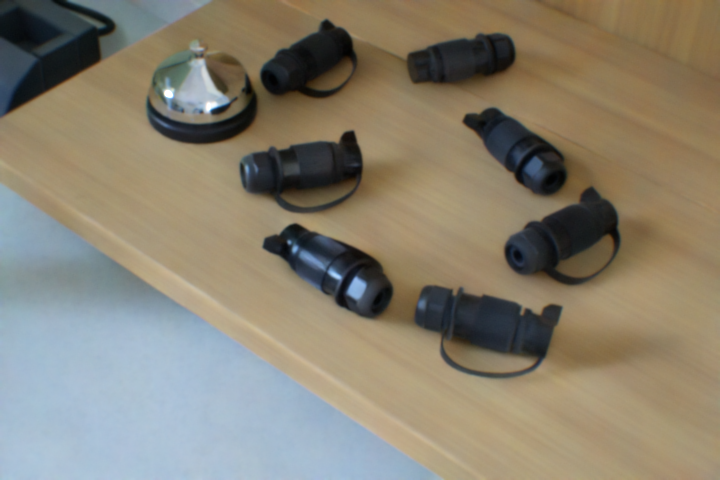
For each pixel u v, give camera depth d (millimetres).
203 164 876
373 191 861
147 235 819
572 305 784
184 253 807
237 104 889
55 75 1023
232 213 838
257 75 961
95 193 849
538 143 862
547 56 997
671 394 731
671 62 998
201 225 828
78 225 842
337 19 1026
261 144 896
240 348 843
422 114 931
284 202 834
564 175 850
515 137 863
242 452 777
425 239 826
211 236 820
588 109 944
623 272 809
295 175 839
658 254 824
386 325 765
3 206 943
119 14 1152
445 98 948
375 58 985
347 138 865
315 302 778
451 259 812
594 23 1040
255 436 787
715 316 782
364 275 752
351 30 1014
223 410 801
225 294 780
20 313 859
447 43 949
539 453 695
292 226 791
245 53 983
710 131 929
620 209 857
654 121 936
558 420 713
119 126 906
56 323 853
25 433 781
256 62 974
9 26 1058
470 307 738
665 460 694
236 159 882
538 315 740
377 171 878
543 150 859
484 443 699
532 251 780
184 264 799
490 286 795
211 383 818
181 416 796
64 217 850
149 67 964
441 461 700
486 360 746
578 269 810
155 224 827
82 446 775
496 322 732
